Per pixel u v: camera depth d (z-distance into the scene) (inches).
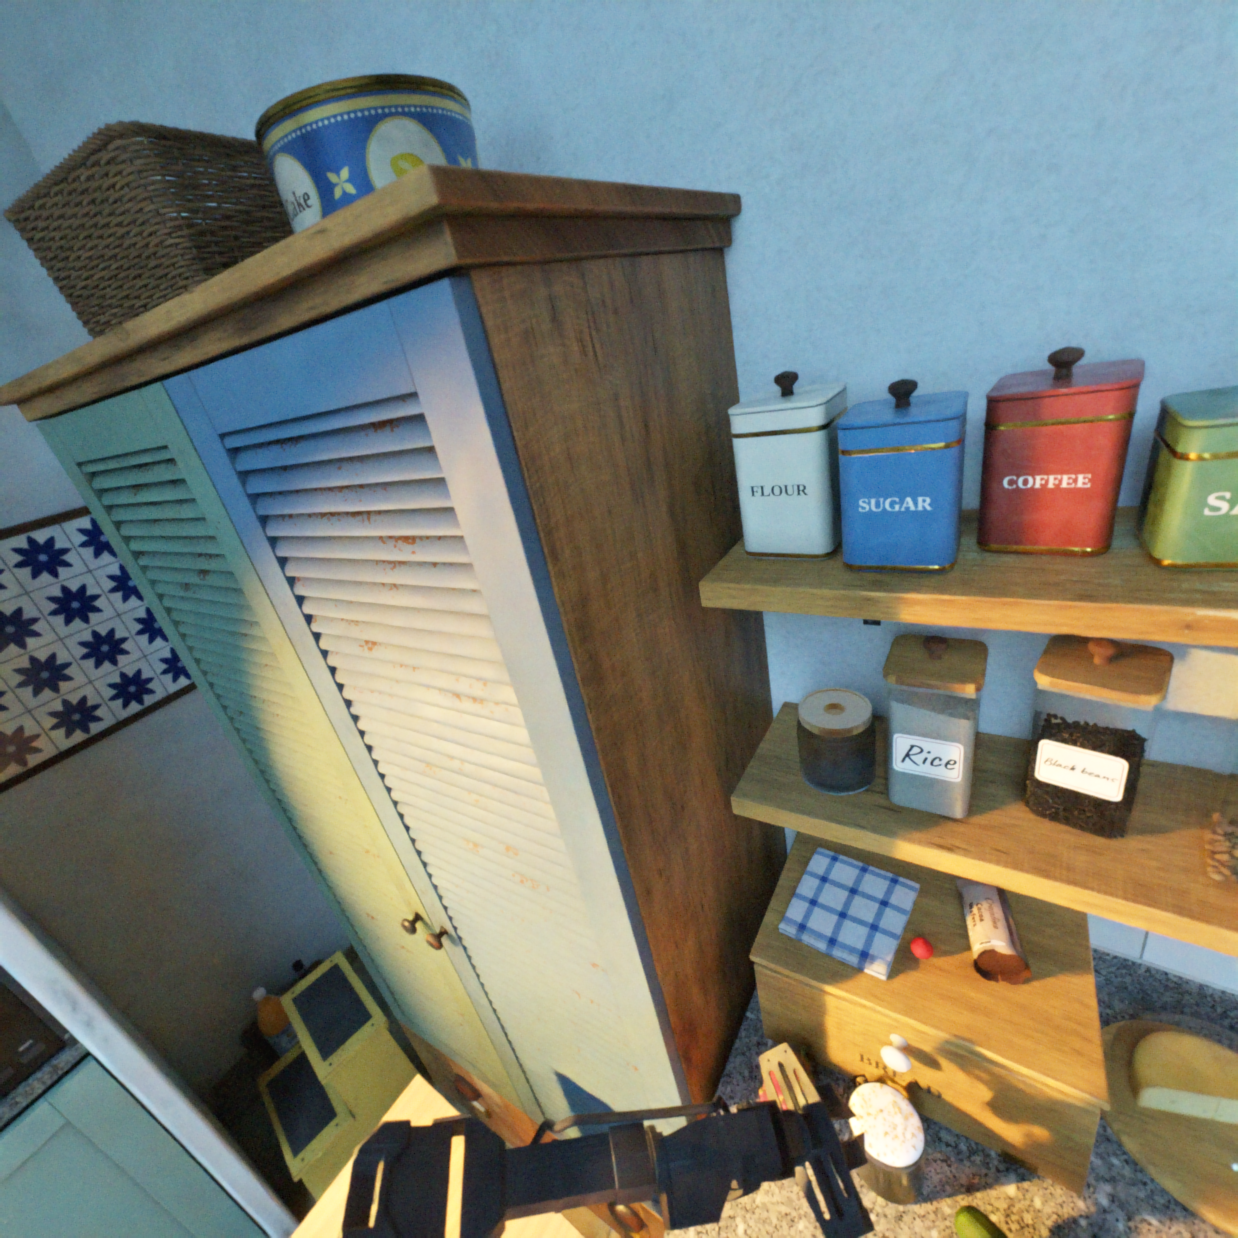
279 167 22.03
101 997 55.09
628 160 29.02
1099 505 20.93
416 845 36.38
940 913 33.79
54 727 59.40
